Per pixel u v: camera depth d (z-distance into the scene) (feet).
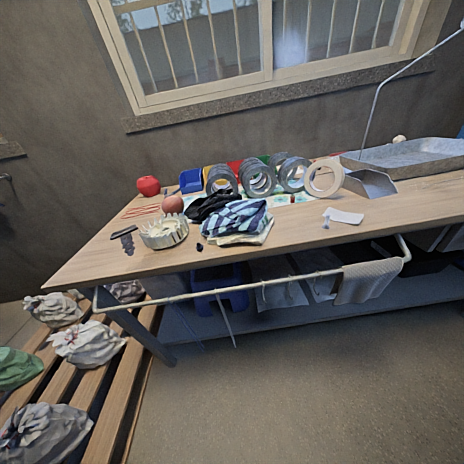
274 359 2.642
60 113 2.441
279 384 2.392
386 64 2.390
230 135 2.772
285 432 2.028
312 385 2.327
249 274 3.321
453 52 2.385
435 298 2.392
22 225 3.421
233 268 2.571
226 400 2.347
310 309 2.558
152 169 2.987
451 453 1.736
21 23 1.945
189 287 3.062
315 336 2.807
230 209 1.421
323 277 2.967
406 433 1.880
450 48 2.358
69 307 3.247
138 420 2.329
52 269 4.172
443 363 2.290
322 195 1.716
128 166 2.927
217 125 2.677
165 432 2.193
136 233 1.791
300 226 1.403
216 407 2.306
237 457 1.937
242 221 1.232
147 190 2.664
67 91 2.310
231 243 1.369
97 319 3.312
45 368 2.710
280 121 2.711
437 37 2.287
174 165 2.976
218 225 1.335
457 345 2.417
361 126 2.845
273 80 2.744
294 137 2.864
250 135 2.795
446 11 2.162
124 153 2.805
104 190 3.137
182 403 2.397
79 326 2.499
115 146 2.736
